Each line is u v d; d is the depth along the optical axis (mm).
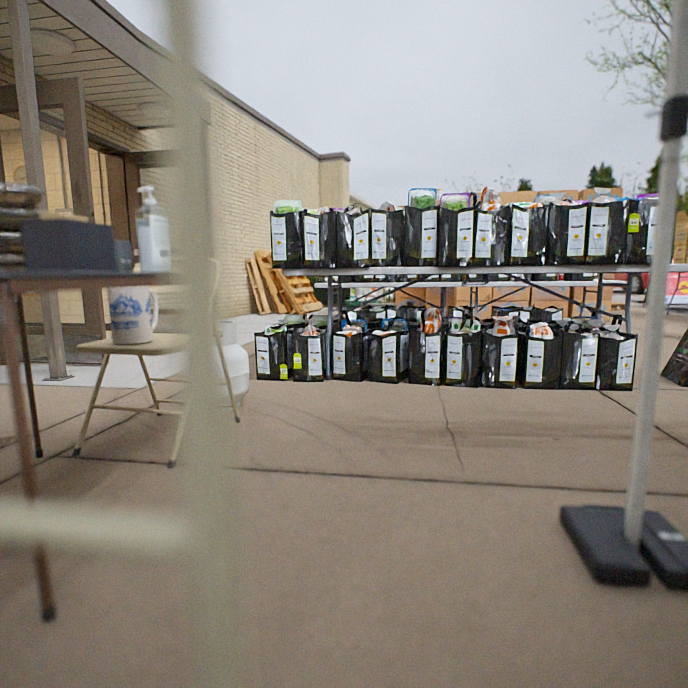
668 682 724
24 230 1045
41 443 1825
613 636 821
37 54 3423
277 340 2827
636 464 1016
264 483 1456
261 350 2856
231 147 7086
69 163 3167
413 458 1641
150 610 902
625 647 796
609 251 2404
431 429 1945
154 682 739
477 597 929
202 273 203
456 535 1153
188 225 197
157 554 234
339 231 2628
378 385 2728
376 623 863
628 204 2352
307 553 1086
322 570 1022
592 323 2927
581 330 2739
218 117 6718
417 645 810
